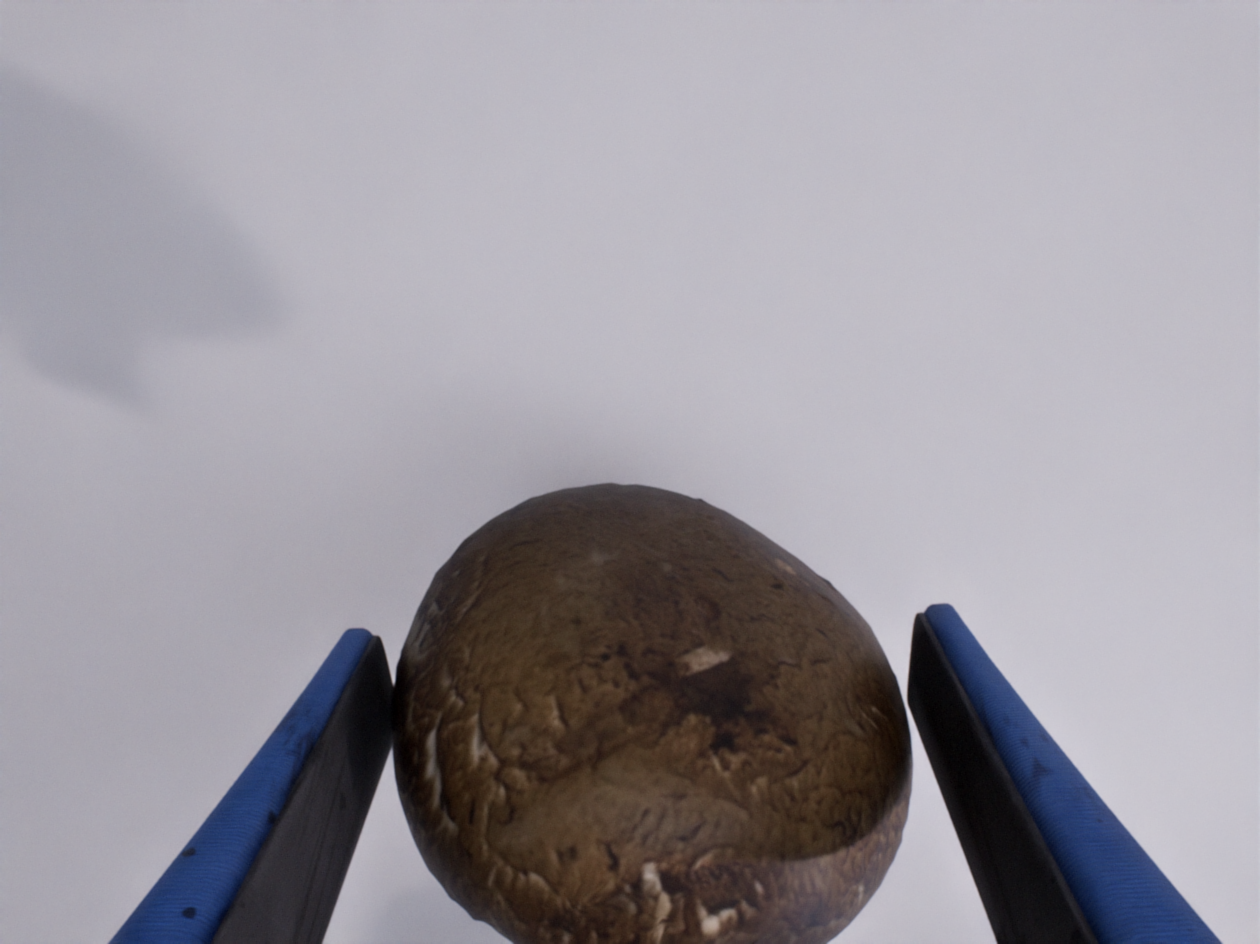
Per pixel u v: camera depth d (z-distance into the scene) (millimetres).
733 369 175
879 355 175
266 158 178
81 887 171
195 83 178
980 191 176
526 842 75
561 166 177
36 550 174
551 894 75
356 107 178
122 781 172
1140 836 170
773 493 174
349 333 176
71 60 179
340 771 84
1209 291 175
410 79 178
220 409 175
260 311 176
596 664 80
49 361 176
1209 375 174
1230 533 173
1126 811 171
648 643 82
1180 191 176
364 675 92
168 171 178
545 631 83
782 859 76
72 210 177
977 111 177
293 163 177
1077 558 173
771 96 177
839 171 177
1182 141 177
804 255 176
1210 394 174
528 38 178
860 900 84
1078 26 178
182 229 177
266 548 174
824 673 85
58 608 174
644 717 77
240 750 172
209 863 67
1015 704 79
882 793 83
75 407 176
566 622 83
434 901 171
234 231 177
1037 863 64
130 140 178
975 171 177
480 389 175
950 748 84
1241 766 171
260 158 178
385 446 175
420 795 83
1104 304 175
